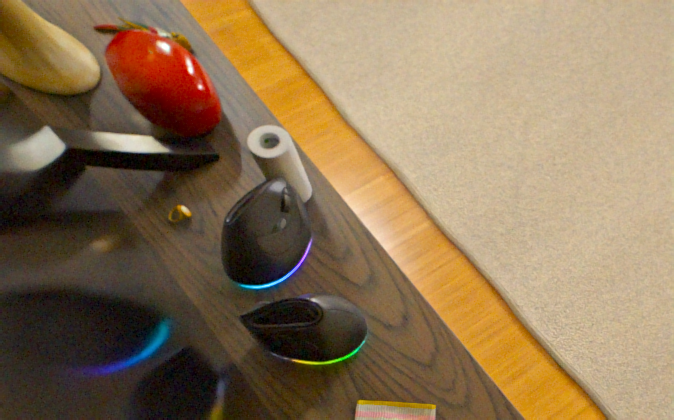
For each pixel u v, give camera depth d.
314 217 0.646
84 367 0.177
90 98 0.681
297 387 0.572
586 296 1.234
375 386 0.576
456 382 0.582
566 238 1.286
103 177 0.648
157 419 0.202
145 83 0.623
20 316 0.169
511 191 1.325
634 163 1.372
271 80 1.413
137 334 0.260
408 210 1.300
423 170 1.329
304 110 1.388
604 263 1.267
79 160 0.577
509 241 1.273
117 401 0.180
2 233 0.216
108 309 0.248
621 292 1.242
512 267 1.247
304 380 0.575
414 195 1.303
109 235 0.388
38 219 0.270
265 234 0.577
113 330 0.231
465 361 0.591
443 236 1.279
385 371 0.583
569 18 1.533
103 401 0.170
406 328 0.602
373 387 0.576
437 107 1.405
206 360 0.380
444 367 0.588
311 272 0.620
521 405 1.142
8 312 0.166
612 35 1.519
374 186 1.319
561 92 1.442
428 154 1.349
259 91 1.399
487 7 1.532
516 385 1.158
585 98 1.439
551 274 1.249
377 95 1.407
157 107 0.629
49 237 0.259
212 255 0.622
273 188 0.580
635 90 1.456
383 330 0.600
